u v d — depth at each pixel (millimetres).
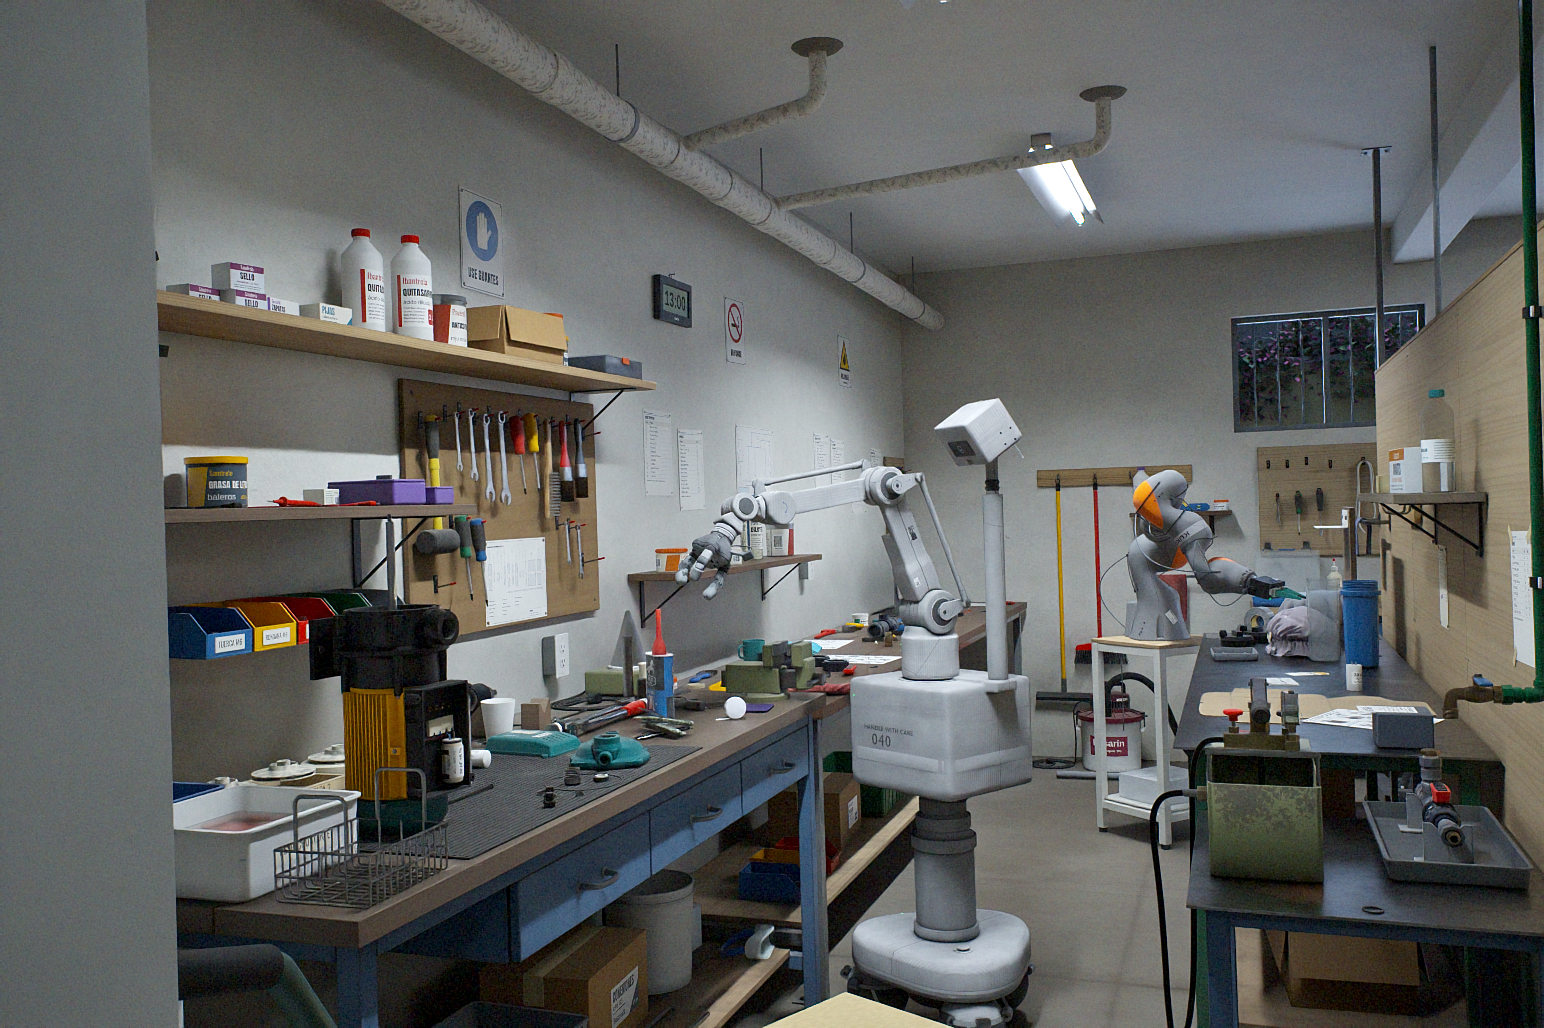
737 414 4941
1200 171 5232
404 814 2098
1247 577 4886
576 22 3430
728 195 4254
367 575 2777
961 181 5263
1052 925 4324
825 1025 1670
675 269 4431
